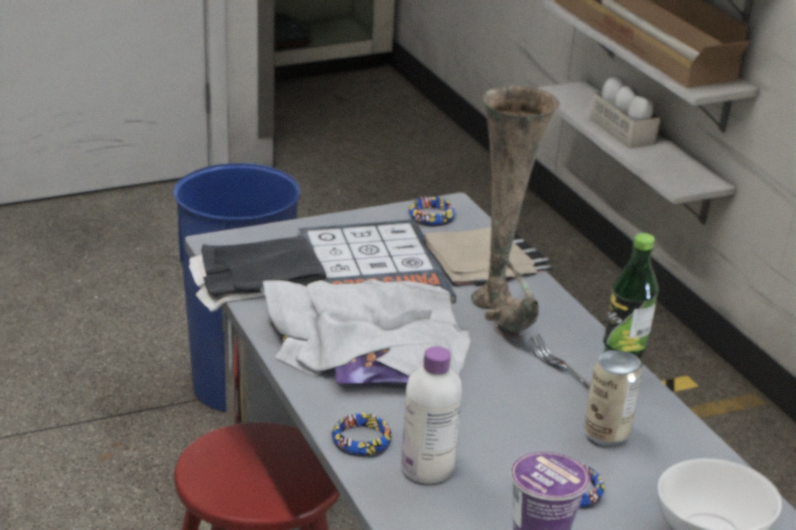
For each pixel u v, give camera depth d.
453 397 1.762
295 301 2.121
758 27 3.092
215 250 2.302
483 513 1.793
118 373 3.426
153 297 3.722
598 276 3.806
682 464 1.763
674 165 3.378
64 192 4.192
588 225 3.956
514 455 1.892
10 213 4.117
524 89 2.035
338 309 2.070
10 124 4.009
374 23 4.872
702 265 3.479
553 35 3.930
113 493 3.045
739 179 3.268
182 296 3.726
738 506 1.763
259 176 3.161
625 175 3.727
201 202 3.175
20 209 4.137
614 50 3.353
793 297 3.170
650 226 3.664
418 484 1.842
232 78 4.148
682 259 3.556
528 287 2.111
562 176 4.045
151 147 4.197
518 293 2.242
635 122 3.414
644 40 3.251
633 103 3.420
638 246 1.896
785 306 3.204
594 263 3.865
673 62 3.162
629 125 3.434
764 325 3.292
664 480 1.747
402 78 4.948
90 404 3.319
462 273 2.269
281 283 2.135
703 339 3.534
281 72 4.921
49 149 4.094
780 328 3.238
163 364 3.459
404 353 2.013
